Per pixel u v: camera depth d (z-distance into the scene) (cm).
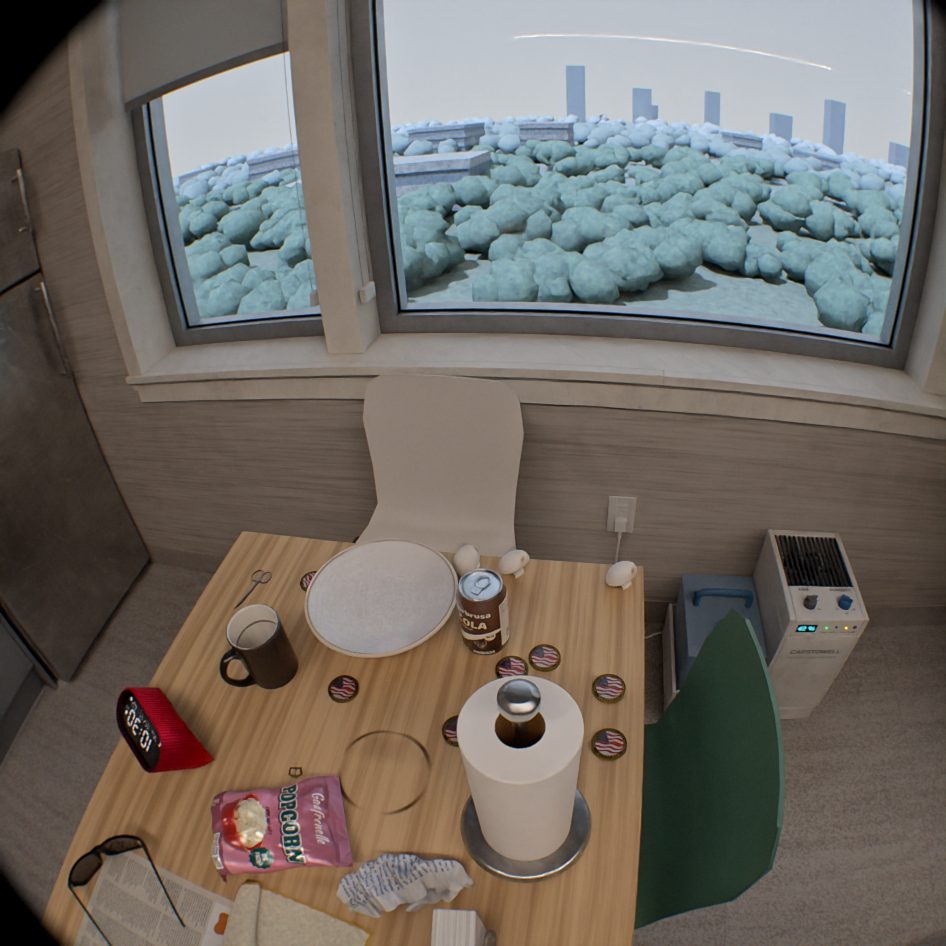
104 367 141.6
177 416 149.4
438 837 55.3
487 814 45.2
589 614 81.2
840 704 140.4
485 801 43.0
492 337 138.4
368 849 53.7
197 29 88.3
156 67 94.0
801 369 123.5
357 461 149.9
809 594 116.9
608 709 68.5
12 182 96.5
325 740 65.1
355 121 109.4
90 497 157.8
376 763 62.8
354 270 123.6
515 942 45.2
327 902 47.9
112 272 119.6
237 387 138.8
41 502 133.9
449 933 36.7
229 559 91.6
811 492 134.8
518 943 45.1
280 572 89.1
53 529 139.7
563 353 129.5
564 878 51.1
